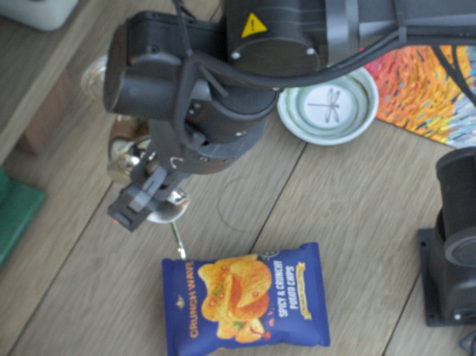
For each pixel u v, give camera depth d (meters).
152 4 1.239
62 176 1.148
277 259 1.060
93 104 1.184
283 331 1.034
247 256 1.065
